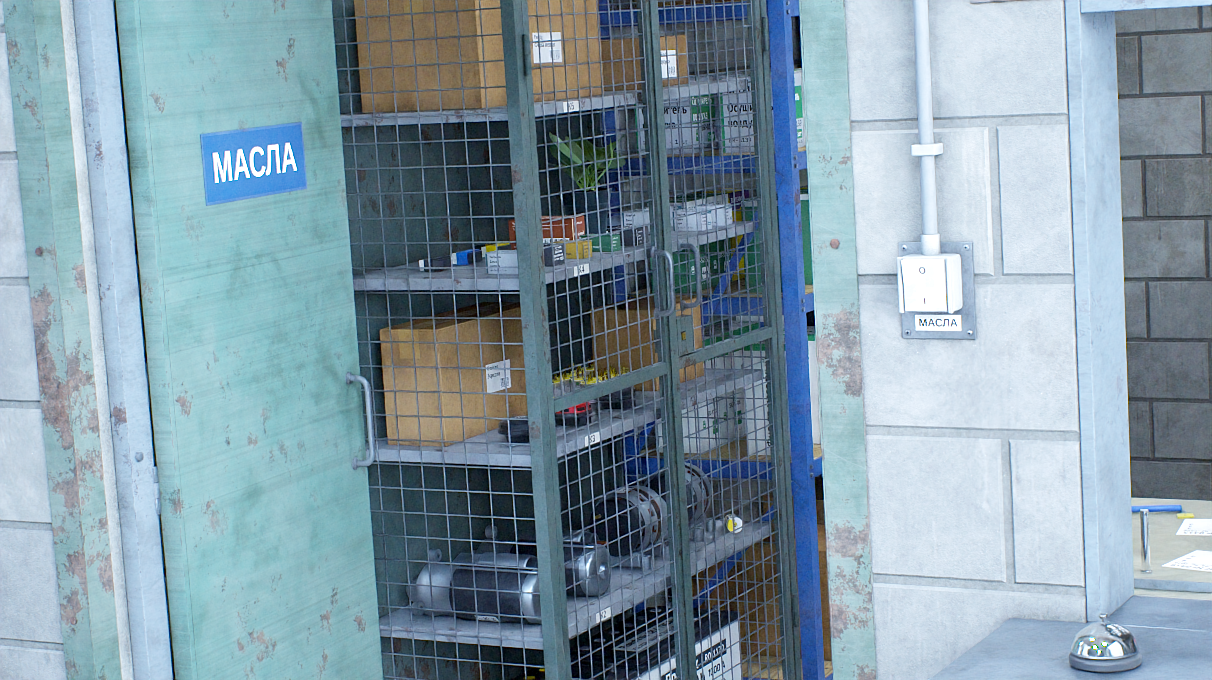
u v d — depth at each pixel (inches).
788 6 220.01
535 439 183.35
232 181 160.70
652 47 198.13
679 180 244.96
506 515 214.81
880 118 121.43
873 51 121.08
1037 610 121.26
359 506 175.91
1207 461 309.17
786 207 221.87
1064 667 112.31
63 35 149.16
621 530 207.43
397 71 188.39
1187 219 305.79
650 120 198.64
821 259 123.95
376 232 196.28
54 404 150.55
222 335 159.74
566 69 193.98
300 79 168.57
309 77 169.65
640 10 197.49
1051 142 117.35
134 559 154.10
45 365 150.43
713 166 209.43
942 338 121.41
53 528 152.12
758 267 227.48
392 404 193.02
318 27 170.75
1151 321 309.80
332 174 172.47
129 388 152.88
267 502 164.72
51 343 149.92
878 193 122.07
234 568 161.04
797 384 223.99
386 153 197.44
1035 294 118.90
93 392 151.76
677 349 202.55
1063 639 117.15
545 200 220.32
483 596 191.40
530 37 189.65
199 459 157.32
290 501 167.38
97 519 152.22
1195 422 308.98
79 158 150.57
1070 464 119.30
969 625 123.16
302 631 168.80
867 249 122.81
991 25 117.93
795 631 224.74
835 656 126.94
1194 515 142.53
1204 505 145.07
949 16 118.89
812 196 123.67
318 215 170.74
